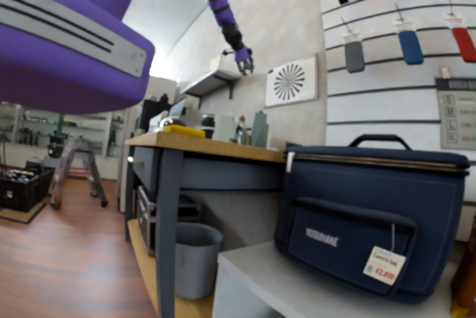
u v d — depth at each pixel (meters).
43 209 1.234
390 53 0.393
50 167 1.926
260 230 0.830
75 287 0.584
